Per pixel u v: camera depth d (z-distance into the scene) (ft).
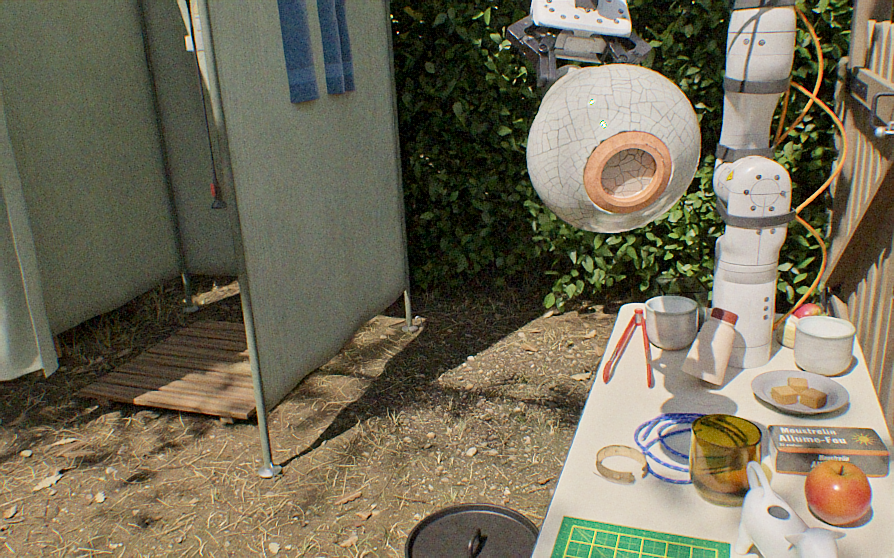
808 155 8.799
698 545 2.724
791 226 8.348
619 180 2.063
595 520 2.897
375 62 8.021
